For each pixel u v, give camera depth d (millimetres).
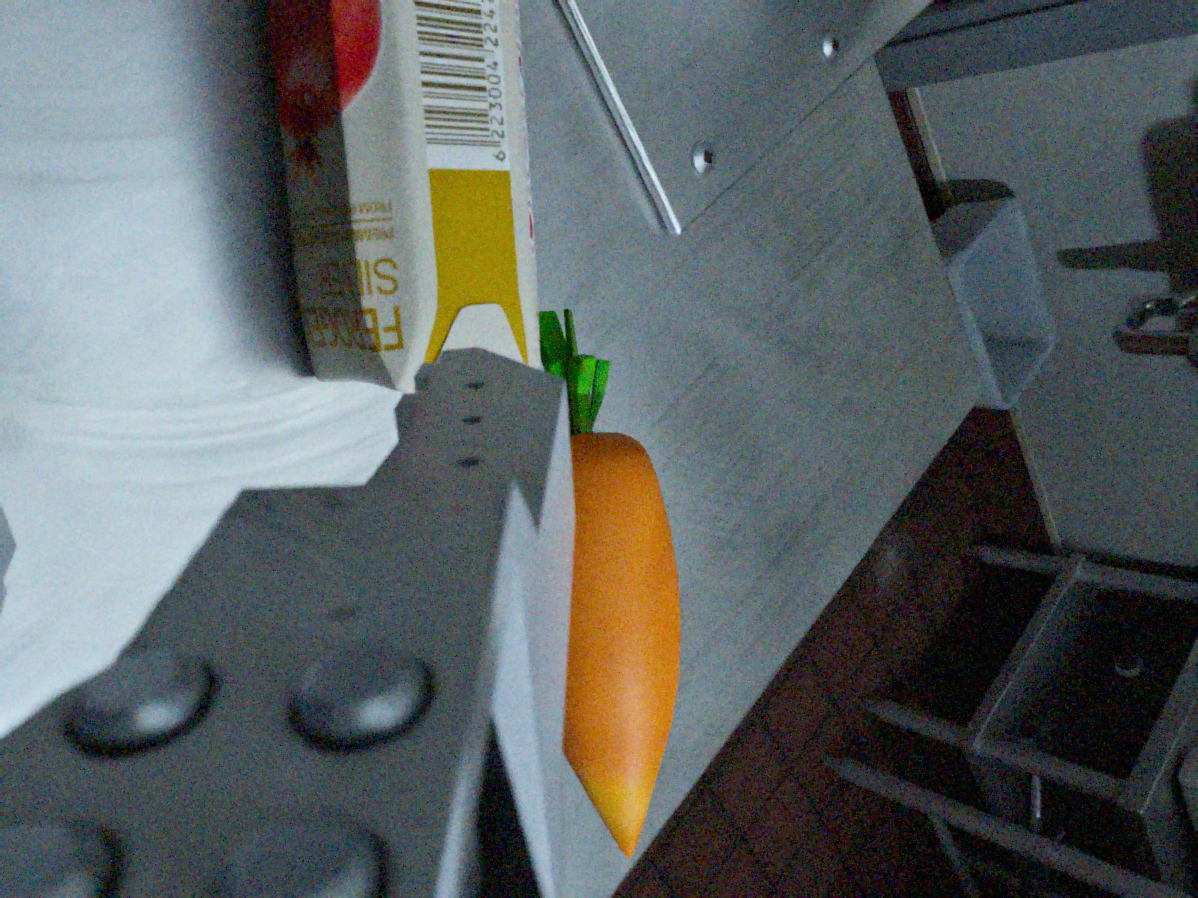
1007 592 2297
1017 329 1705
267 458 218
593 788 252
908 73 1562
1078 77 1413
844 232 341
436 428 93
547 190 259
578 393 245
